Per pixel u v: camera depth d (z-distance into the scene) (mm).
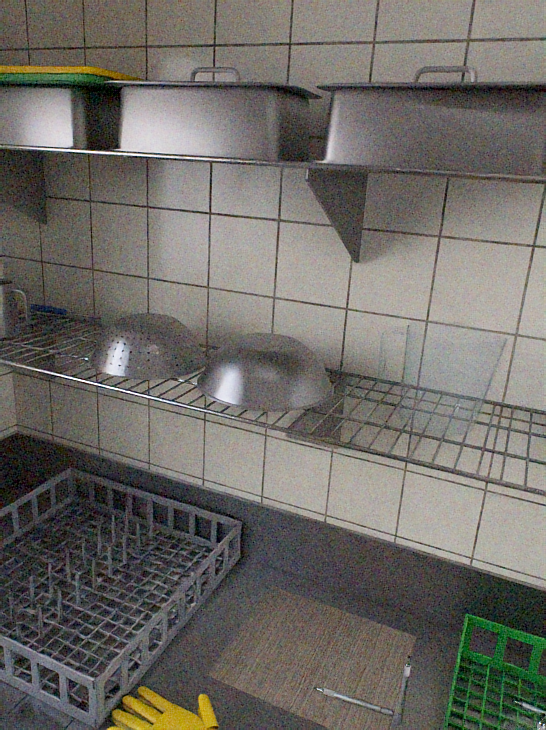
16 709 981
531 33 900
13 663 1068
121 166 1261
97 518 1500
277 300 1194
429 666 1117
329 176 873
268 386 957
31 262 1437
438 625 1220
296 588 1301
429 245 1045
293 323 1193
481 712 1023
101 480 1502
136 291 1332
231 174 1162
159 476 1433
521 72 919
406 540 1219
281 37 1054
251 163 804
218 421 1335
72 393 1498
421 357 1104
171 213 1241
